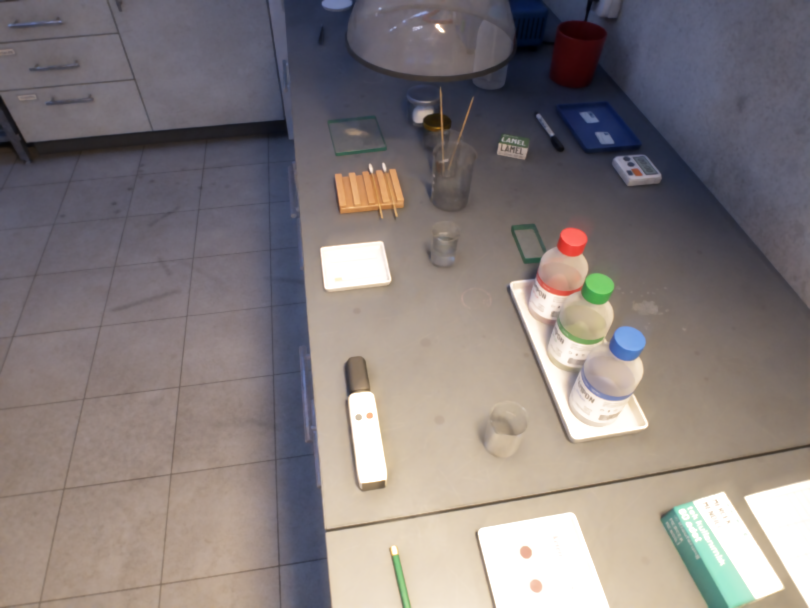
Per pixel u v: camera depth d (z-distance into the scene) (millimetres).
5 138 2417
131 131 2522
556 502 616
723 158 955
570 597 548
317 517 1490
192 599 1349
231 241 2204
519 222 930
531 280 815
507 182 1003
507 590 552
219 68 2377
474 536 590
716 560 540
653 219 942
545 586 555
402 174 1014
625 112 1176
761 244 894
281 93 2533
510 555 575
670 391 714
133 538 1442
